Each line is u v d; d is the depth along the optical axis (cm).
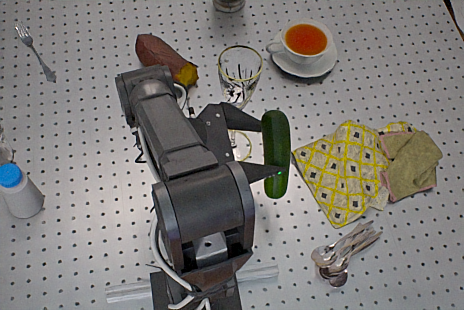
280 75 115.2
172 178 51.5
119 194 99.9
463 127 110.9
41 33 117.7
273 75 115.1
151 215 98.2
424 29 123.5
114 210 98.3
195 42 118.5
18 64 113.3
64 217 97.2
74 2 122.5
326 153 104.5
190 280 54.6
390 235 98.5
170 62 108.5
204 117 83.4
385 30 122.8
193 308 78.7
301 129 108.8
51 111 108.1
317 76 113.3
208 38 119.2
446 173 105.4
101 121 107.5
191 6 123.6
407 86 115.3
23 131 105.5
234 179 50.1
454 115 112.2
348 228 98.8
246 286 92.7
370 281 94.1
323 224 99.8
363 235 96.9
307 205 100.6
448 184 104.2
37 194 95.5
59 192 99.6
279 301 91.7
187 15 122.2
